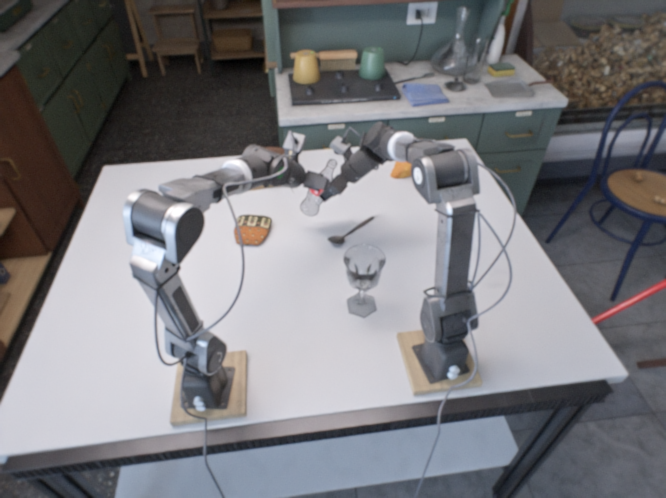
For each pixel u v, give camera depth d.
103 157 3.098
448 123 1.718
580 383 0.893
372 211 1.293
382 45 1.920
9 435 0.823
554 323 0.997
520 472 1.289
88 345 0.965
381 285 1.084
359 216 1.277
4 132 1.948
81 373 0.916
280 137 2.267
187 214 0.584
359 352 0.946
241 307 1.038
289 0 1.644
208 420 0.833
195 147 3.185
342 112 1.635
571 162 2.567
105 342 0.970
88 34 3.143
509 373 0.907
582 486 1.532
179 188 0.614
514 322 1.000
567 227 2.518
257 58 4.407
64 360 0.938
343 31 1.861
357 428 0.851
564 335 0.973
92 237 1.221
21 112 2.089
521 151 1.853
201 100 3.736
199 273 1.119
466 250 0.736
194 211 0.595
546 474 1.562
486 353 0.942
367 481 1.330
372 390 0.882
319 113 1.631
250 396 0.875
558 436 1.129
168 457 0.833
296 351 0.950
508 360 0.929
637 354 1.911
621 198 1.961
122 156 3.106
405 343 0.940
